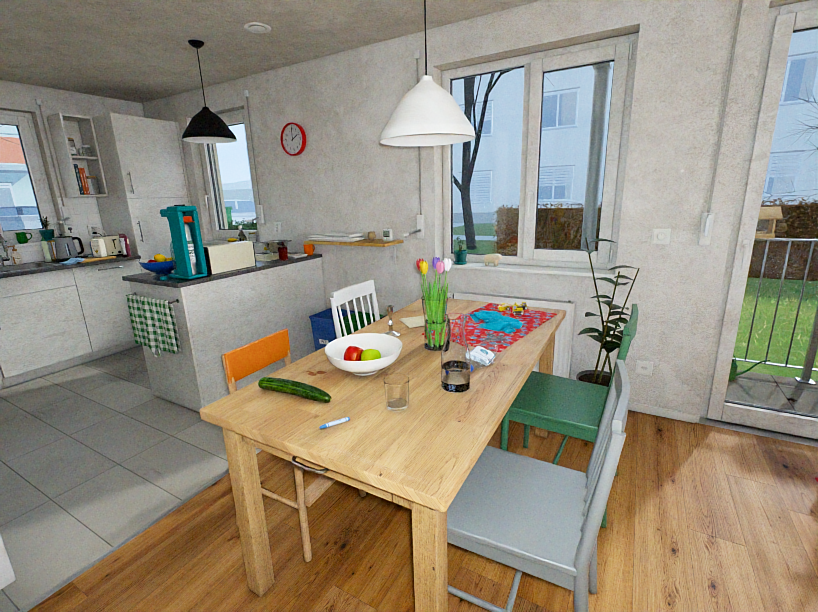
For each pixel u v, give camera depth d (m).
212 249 2.696
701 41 2.001
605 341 2.372
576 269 2.612
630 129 2.230
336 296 2.184
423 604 1.026
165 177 4.037
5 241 3.486
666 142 2.165
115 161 3.706
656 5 2.054
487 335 1.830
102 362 3.653
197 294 2.580
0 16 2.264
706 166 2.106
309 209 3.509
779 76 1.944
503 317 1.993
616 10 2.138
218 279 2.690
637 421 2.444
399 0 2.239
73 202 3.872
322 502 1.880
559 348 2.588
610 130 2.375
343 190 3.283
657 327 2.393
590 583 1.408
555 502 1.224
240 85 3.567
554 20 2.287
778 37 1.916
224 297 2.753
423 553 0.983
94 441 2.431
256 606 1.409
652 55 2.108
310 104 3.246
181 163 4.162
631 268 2.388
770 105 1.983
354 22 2.501
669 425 2.391
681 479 1.949
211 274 2.708
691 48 2.026
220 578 1.518
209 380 2.716
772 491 1.852
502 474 1.353
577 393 1.874
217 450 2.301
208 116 2.763
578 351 2.654
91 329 3.609
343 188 3.279
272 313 3.137
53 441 2.445
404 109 1.403
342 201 3.314
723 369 2.338
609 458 0.901
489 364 1.532
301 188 3.498
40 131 3.619
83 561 1.611
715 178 2.099
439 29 2.611
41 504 1.930
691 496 1.839
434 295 1.688
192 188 4.232
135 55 2.927
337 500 1.889
